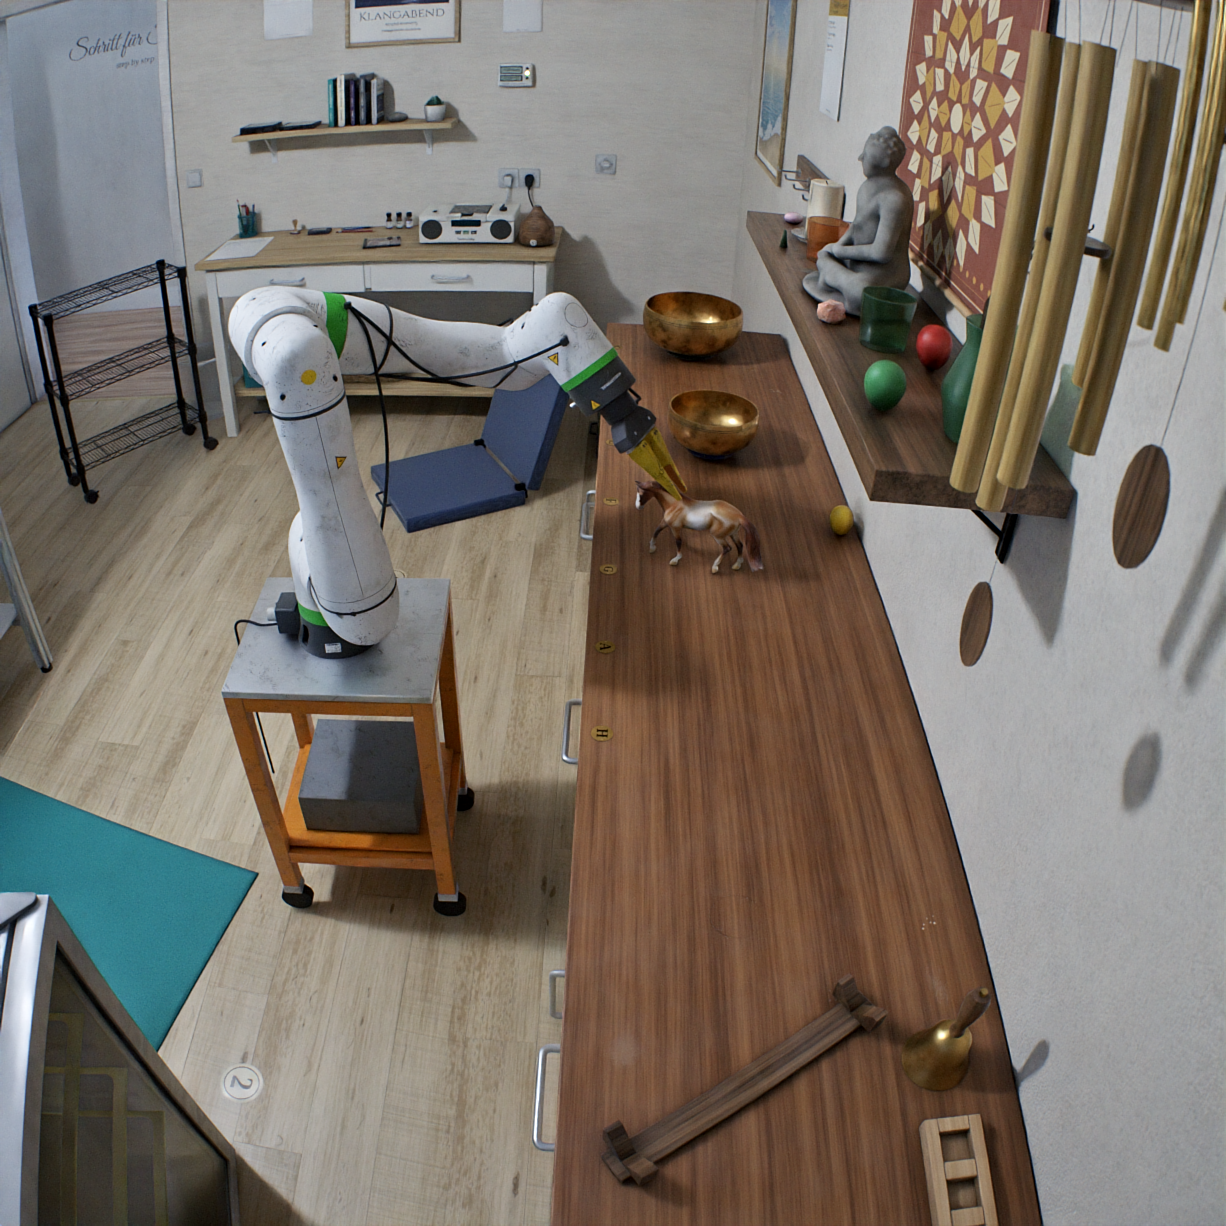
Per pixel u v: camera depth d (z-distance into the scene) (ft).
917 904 3.452
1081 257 1.569
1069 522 2.882
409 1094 5.214
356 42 10.023
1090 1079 2.313
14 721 7.525
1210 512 2.042
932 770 4.045
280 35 9.907
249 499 10.741
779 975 3.200
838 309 3.854
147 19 13.136
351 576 4.325
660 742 4.149
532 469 10.572
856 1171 2.563
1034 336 1.705
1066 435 2.896
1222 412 1.966
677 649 4.670
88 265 16.182
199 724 7.707
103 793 6.969
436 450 11.803
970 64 3.392
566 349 4.595
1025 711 3.176
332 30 9.927
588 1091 2.813
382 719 7.905
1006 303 1.783
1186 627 2.152
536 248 10.670
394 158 11.069
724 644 4.715
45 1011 2.722
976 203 3.493
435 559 9.846
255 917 6.190
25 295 12.360
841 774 4.020
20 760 7.151
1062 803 2.815
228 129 10.698
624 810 3.825
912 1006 3.077
